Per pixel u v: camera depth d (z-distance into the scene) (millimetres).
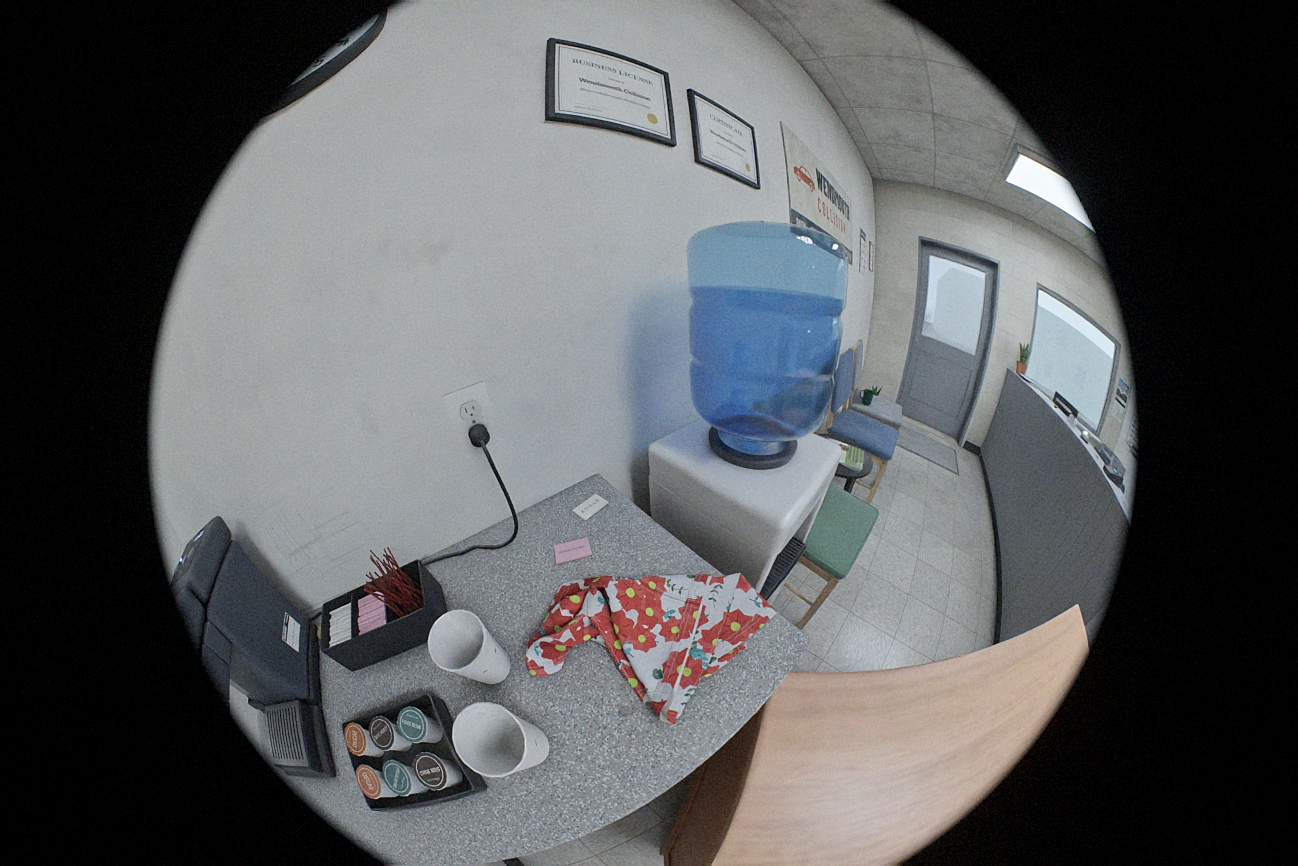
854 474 1120
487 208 295
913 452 1934
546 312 431
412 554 398
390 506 351
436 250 278
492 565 414
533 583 389
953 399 1935
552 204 352
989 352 1308
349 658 176
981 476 1432
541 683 254
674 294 587
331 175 99
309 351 195
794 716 254
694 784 446
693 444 572
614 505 536
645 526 486
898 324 2153
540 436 511
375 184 163
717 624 315
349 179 127
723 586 355
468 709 154
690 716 217
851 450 1259
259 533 148
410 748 120
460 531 458
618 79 258
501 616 334
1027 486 623
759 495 430
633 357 583
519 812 94
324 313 195
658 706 219
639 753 180
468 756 114
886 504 1506
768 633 296
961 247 1136
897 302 2060
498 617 332
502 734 179
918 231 1469
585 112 279
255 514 144
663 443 583
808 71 453
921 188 1149
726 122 438
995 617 489
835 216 1029
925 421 2317
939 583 887
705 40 243
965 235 1023
